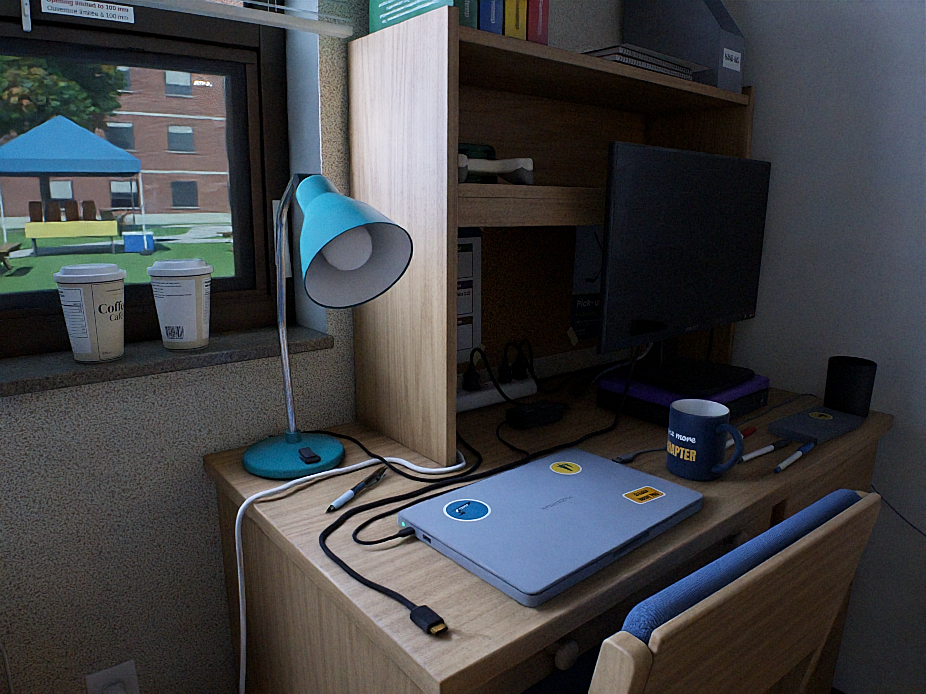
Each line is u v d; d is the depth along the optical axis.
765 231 1.365
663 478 0.892
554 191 0.970
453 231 0.857
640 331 1.065
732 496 0.836
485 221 0.894
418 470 0.905
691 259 1.133
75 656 0.888
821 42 1.219
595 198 1.031
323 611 0.702
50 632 0.861
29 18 0.812
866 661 1.301
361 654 0.641
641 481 0.838
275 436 0.992
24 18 0.808
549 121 1.277
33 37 0.828
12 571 0.819
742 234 1.246
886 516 1.241
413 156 0.886
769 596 0.596
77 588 0.876
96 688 0.909
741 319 1.309
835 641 1.247
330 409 1.091
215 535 0.997
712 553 0.845
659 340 1.112
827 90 1.225
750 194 1.240
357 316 1.066
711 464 0.873
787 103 1.289
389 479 0.884
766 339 1.395
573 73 1.013
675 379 1.132
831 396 1.161
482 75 1.041
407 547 0.708
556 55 0.924
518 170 0.948
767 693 0.870
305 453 0.902
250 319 1.091
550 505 0.770
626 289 1.016
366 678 0.640
